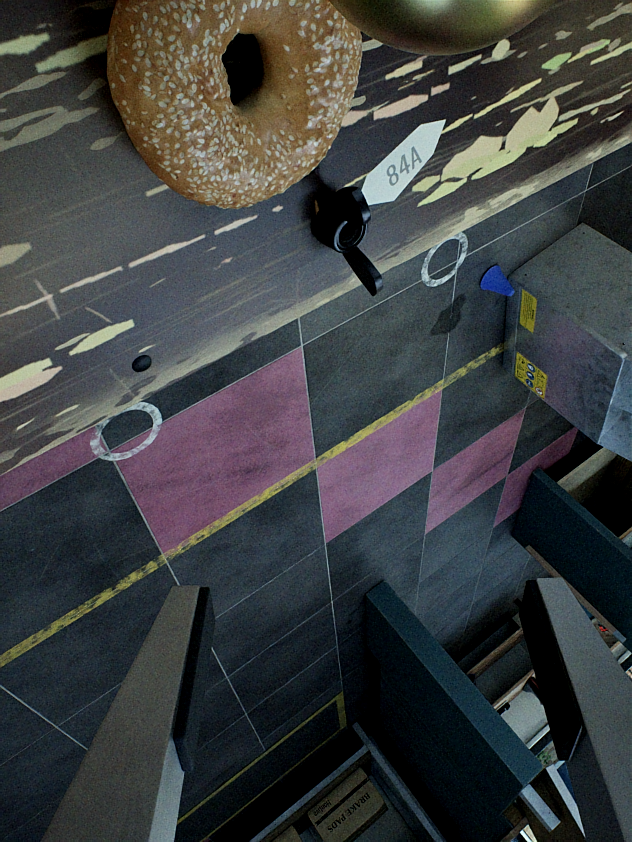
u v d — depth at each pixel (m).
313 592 2.654
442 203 0.355
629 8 0.348
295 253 0.313
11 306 0.244
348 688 3.822
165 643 0.129
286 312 0.335
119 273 0.262
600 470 3.713
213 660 2.483
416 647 2.868
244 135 0.230
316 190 0.297
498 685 5.143
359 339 1.780
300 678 3.207
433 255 1.746
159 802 0.107
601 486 3.964
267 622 2.565
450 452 2.612
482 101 0.325
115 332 0.279
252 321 0.324
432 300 1.874
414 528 2.886
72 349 0.271
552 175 0.401
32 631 1.711
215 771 3.303
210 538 1.947
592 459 3.473
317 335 1.662
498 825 3.195
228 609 2.299
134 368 0.297
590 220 2.135
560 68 0.345
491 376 2.410
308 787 4.759
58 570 1.623
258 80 0.247
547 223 1.989
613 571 3.235
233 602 2.289
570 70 0.351
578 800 0.120
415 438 2.350
